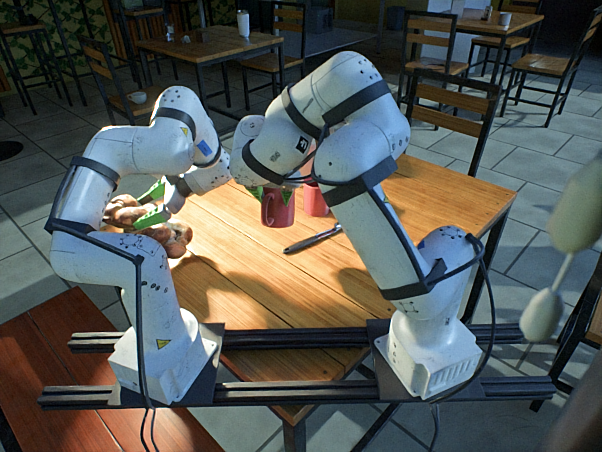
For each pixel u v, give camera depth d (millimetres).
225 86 3837
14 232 2395
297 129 613
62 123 3736
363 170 485
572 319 1555
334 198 507
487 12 3426
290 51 4735
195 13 5550
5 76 4319
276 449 1371
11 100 4279
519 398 719
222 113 3406
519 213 2437
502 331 808
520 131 3376
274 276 994
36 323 1246
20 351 1163
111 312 1878
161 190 1004
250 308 912
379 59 5245
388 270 515
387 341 780
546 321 211
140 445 944
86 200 642
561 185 2682
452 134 3358
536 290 1930
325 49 4774
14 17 4187
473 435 1394
